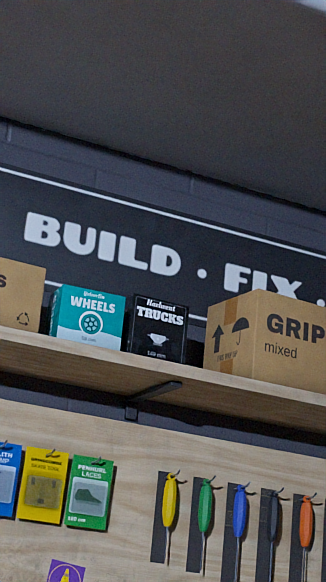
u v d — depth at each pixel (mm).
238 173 2614
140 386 2305
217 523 2410
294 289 2672
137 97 2297
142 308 2250
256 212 2679
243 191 2676
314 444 2601
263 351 2307
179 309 2290
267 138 2423
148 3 1956
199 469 2421
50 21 2044
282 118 2326
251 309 2339
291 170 2570
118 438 2352
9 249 2364
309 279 2699
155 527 2343
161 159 2579
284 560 2464
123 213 2509
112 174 2524
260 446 2534
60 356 2122
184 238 2566
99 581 2260
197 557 2370
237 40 2047
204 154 2531
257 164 2556
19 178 2413
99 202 2488
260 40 2039
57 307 2174
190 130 2421
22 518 2219
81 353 2102
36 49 2147
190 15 1981
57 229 2426
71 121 2433
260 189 2692
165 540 2311
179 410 2462
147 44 2090
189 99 2284
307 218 2744
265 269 2648
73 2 1976
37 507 2213
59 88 2291
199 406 2440
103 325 2178
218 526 2410
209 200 2626
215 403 2395
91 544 2271
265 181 2644
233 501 2440
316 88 2191
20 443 2253
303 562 2447
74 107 2367
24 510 2200
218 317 2448
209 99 2276
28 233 2392
